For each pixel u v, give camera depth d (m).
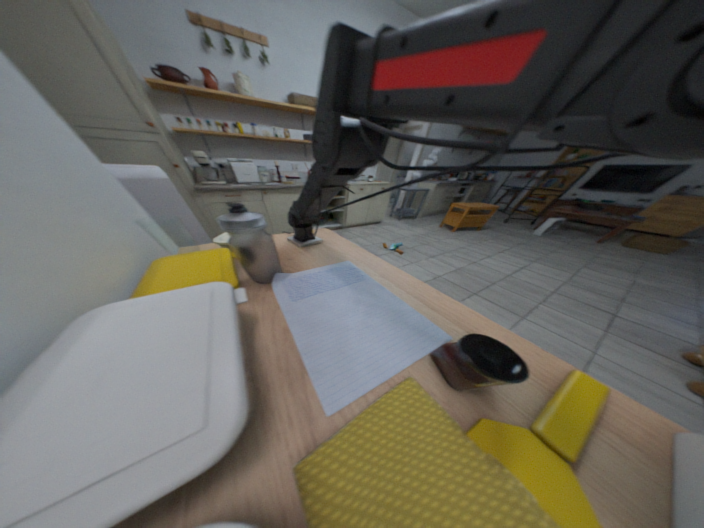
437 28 0.093
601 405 0.168
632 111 0.059
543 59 0.071
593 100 0.067
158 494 0.077
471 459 0.134
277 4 1.399
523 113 0.078
